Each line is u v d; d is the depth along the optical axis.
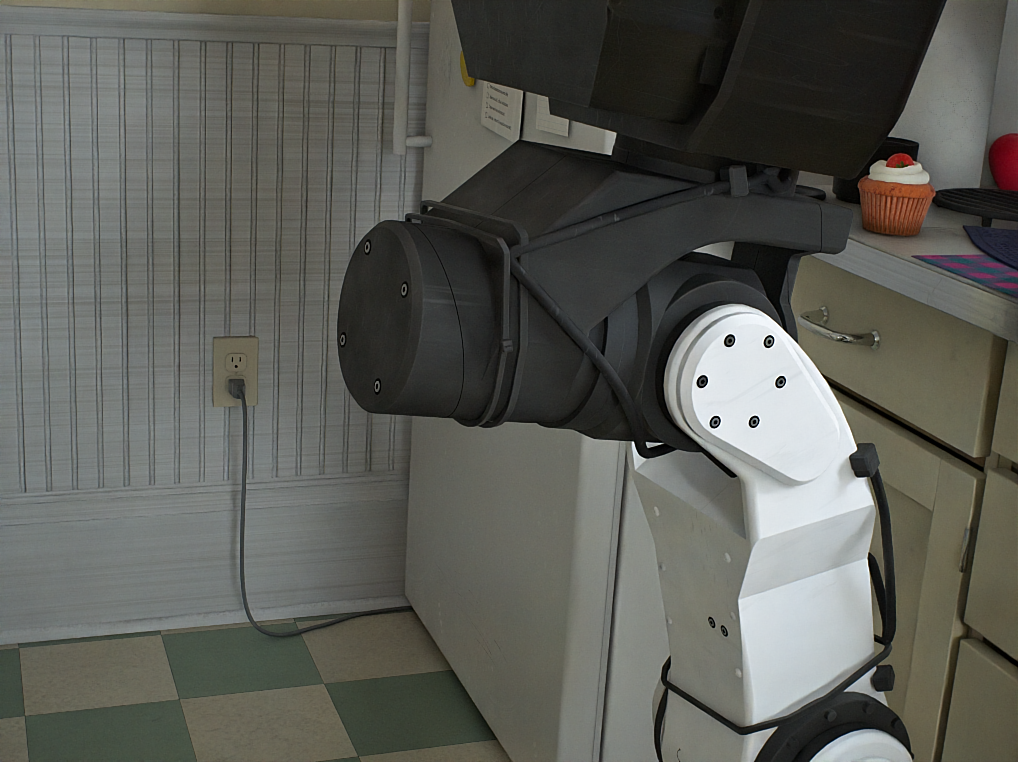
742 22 0.816
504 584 2.158
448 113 2.318
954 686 1.434
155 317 2.454
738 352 0.905
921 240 1.488
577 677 1.951
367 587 2.707
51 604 2.522
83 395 2.452
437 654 2.562
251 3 2.367
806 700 1.065
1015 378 1.332
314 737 2.279
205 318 2.482
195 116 2.383
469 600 2.316
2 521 2.453
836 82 0.861
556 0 0.834
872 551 1.571
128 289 2.426
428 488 2.502
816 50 0.845
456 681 2.475
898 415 1.503
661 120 0.849
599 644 1.949
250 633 2.594
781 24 0.827
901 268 1.412
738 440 0.924
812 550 1.009
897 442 1.506
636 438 0.922
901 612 1.526
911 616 1.509
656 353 0.915
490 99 2.114
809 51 0.843
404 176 2.526
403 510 2.687
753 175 0.900
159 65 2.342
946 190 1.693
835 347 1.607
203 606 2.613
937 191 1.682
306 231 2.498
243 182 2.437
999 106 1.913
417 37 2.455
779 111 0.855
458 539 2.356
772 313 0.947
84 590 2.534
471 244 0.875
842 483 0.987
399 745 2.272
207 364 2.505
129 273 2.419
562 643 1.951
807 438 0.950
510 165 0.939
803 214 0.926
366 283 0.894
